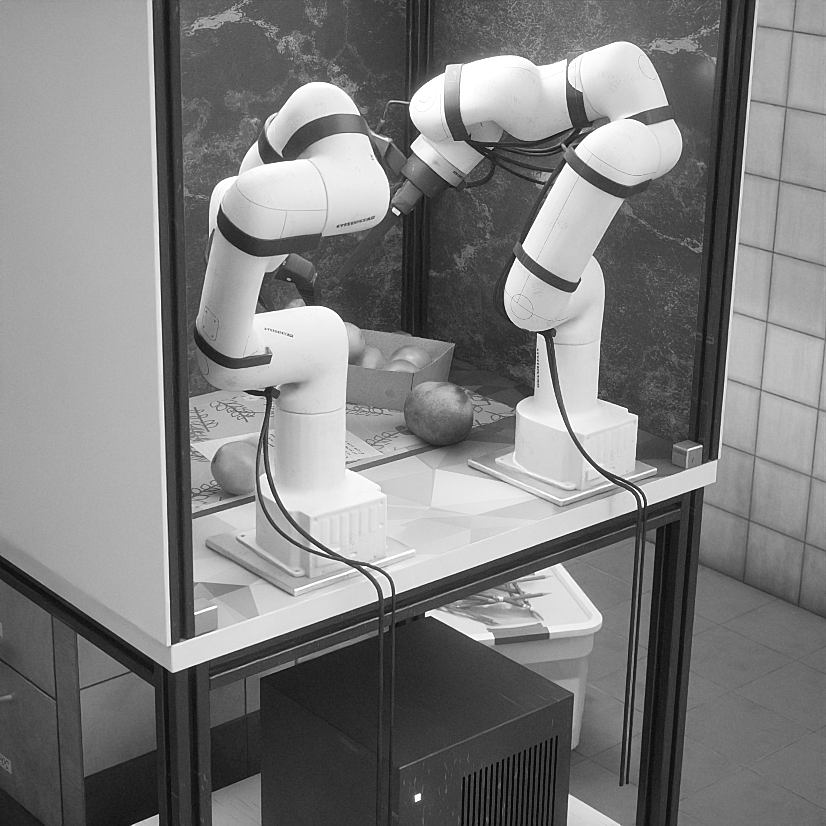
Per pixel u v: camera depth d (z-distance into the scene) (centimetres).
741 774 326.1
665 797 254.9
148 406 179.7
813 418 376.3
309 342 196.9
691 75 229.3
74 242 184.2
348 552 203.3
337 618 203.4
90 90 175.6
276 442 203.7
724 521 401.4
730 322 233.2
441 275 275.0
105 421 187.1
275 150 192.4
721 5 219.5
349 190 184.4
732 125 222.7
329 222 184.5
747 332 384.9
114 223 177.4
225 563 206.5
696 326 233.5
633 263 243.8
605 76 211.7
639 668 362.8
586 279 221.2
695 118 230.2
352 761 237.9
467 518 219.7
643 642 373.4
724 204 225.9
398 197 224.8
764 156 371.6
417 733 238.2
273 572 202.4
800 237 369.0
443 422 237.8
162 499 181.6
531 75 215.8
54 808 284.2
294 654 200.7
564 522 222.8
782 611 388.0
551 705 246.5
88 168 179.0
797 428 380.1
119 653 198.9
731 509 399.0
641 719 343.9
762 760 330.8
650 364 245.3
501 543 216.3
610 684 356.4
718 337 233.5
